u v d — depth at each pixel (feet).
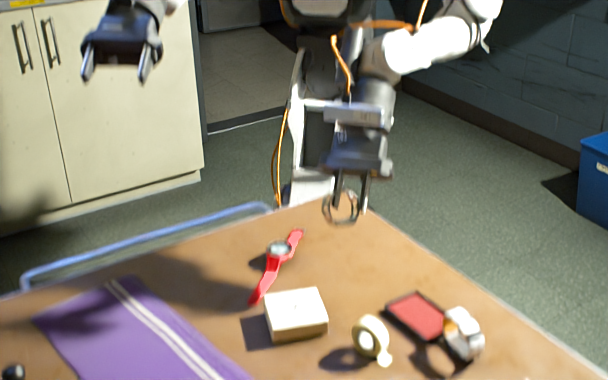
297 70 5.591
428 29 4.133
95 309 3.836
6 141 8.465
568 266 8.311
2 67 8.110
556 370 3.377
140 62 3.481
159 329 3.678
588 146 8.784
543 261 8.408
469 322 3.399
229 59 15.175
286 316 3.600
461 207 9.540
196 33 10.678
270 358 3.484
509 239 8.835
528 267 8.307
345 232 4.476
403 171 10.488
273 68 14.615
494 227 9.085
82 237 9.073
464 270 8.277
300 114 5.510
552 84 10.289
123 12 3.659
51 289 4.017
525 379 3.328
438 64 12.275
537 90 10.555
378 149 3.755
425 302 3.790
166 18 8.889
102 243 8.940
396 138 11.505
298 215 4.670
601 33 9.376
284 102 12.966
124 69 8.868
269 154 11.079
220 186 10.192
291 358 3.481
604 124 9.717
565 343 7.156
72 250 8.815
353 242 4.374
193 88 9.471
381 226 4.530
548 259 8.442
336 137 3.818
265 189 10.087
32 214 9.001
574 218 9.242
